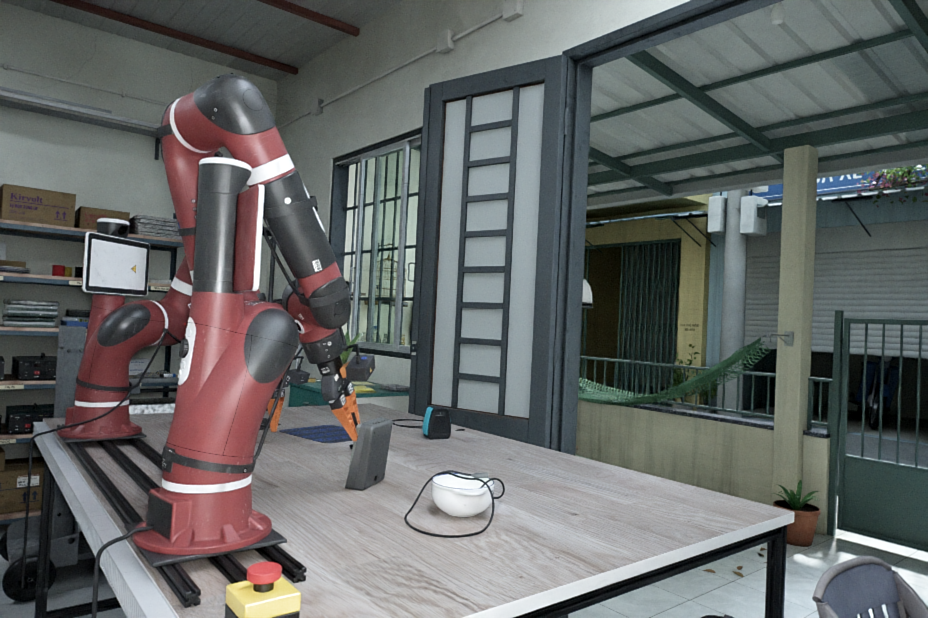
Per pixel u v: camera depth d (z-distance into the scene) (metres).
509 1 2.738
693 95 3.832
